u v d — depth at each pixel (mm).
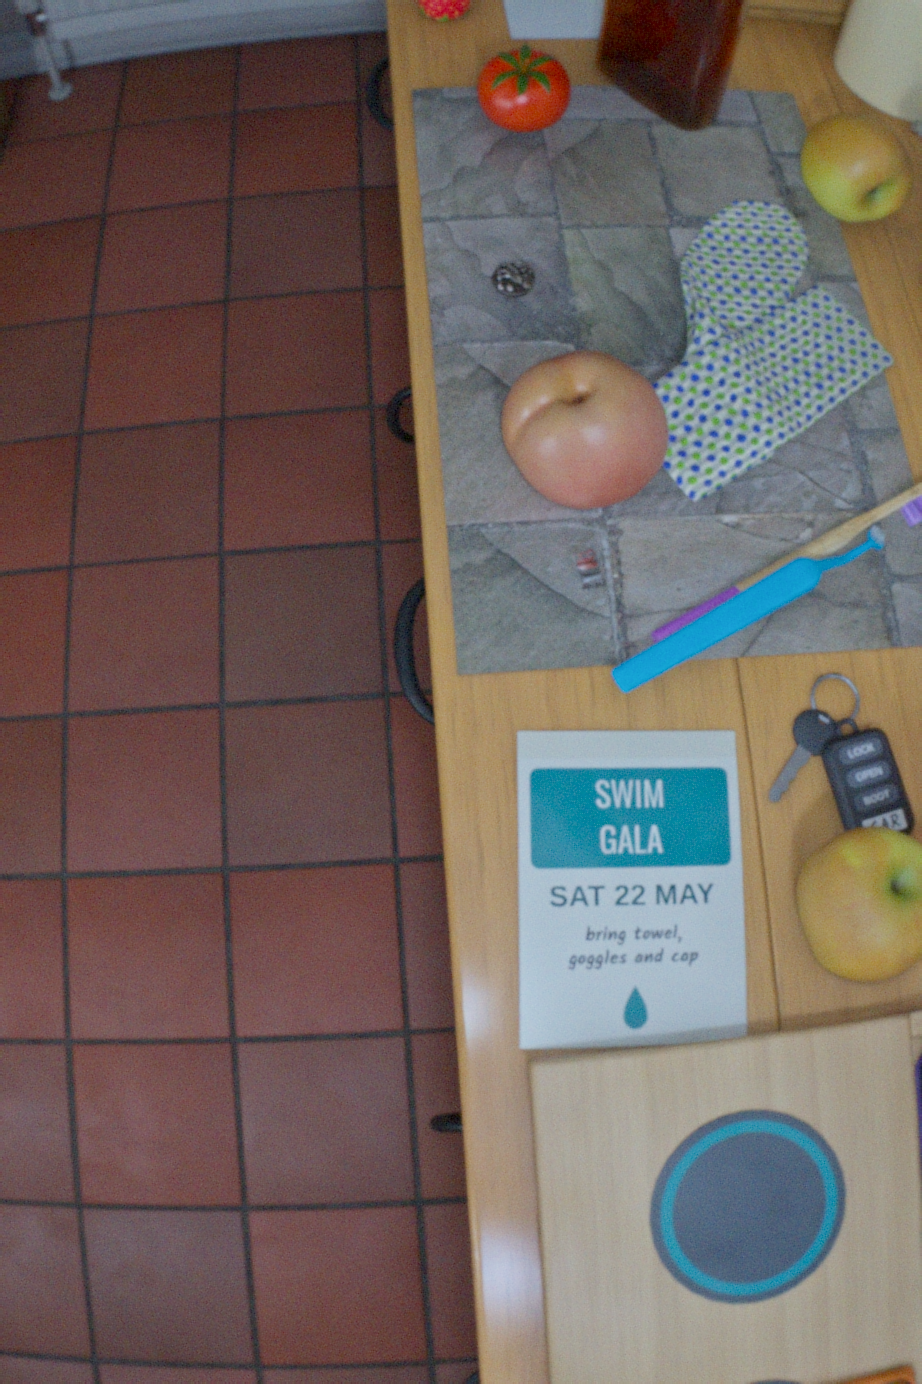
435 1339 1161
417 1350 1157
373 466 1477
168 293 1561
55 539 1447
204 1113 1239
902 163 580
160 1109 1239
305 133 1654
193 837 1334
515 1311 464
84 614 1416
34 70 1712
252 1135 1232
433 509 577
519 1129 490
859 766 527
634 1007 504
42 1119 1233
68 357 1531
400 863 1326
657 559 568
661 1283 449
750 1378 434
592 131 654
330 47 1718
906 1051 478
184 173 1632
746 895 520
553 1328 444
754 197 640
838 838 476
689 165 647
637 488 537
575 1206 461
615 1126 471
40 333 1545
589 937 514
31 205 1621
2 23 1607
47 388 1516
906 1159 463
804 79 677
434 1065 1257
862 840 466
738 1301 444
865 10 614
